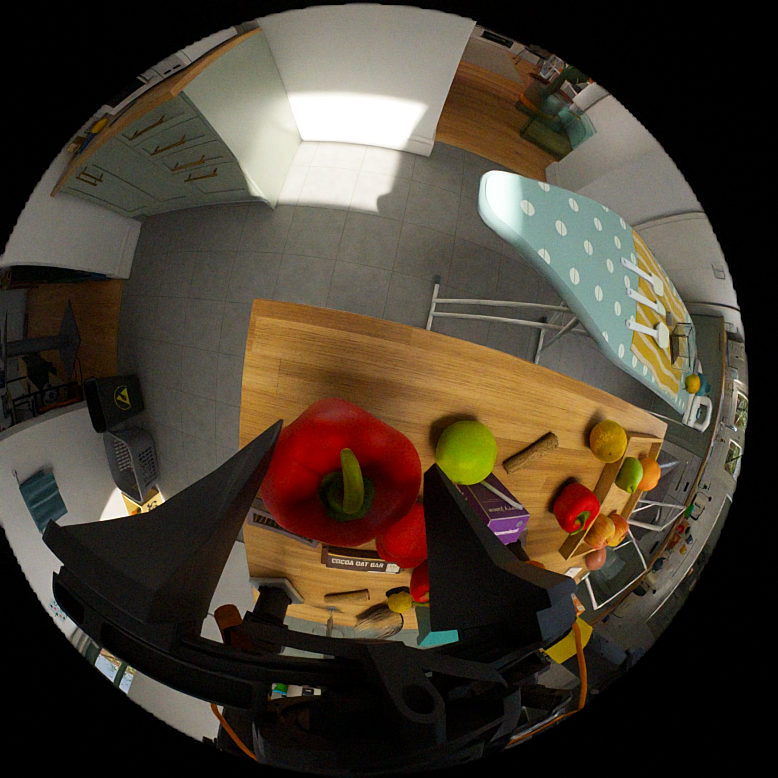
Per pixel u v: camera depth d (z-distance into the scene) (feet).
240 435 0.858
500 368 0.790
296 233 3.297
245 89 0.982
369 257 3.394
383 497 0.328
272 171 2.571
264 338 0.776
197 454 4.200
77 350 3.645
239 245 3.320
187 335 3.663
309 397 0.820
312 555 1.000
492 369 0.791
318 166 2.986
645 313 0.781
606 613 2.230
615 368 3.681
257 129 1.695
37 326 3.343
